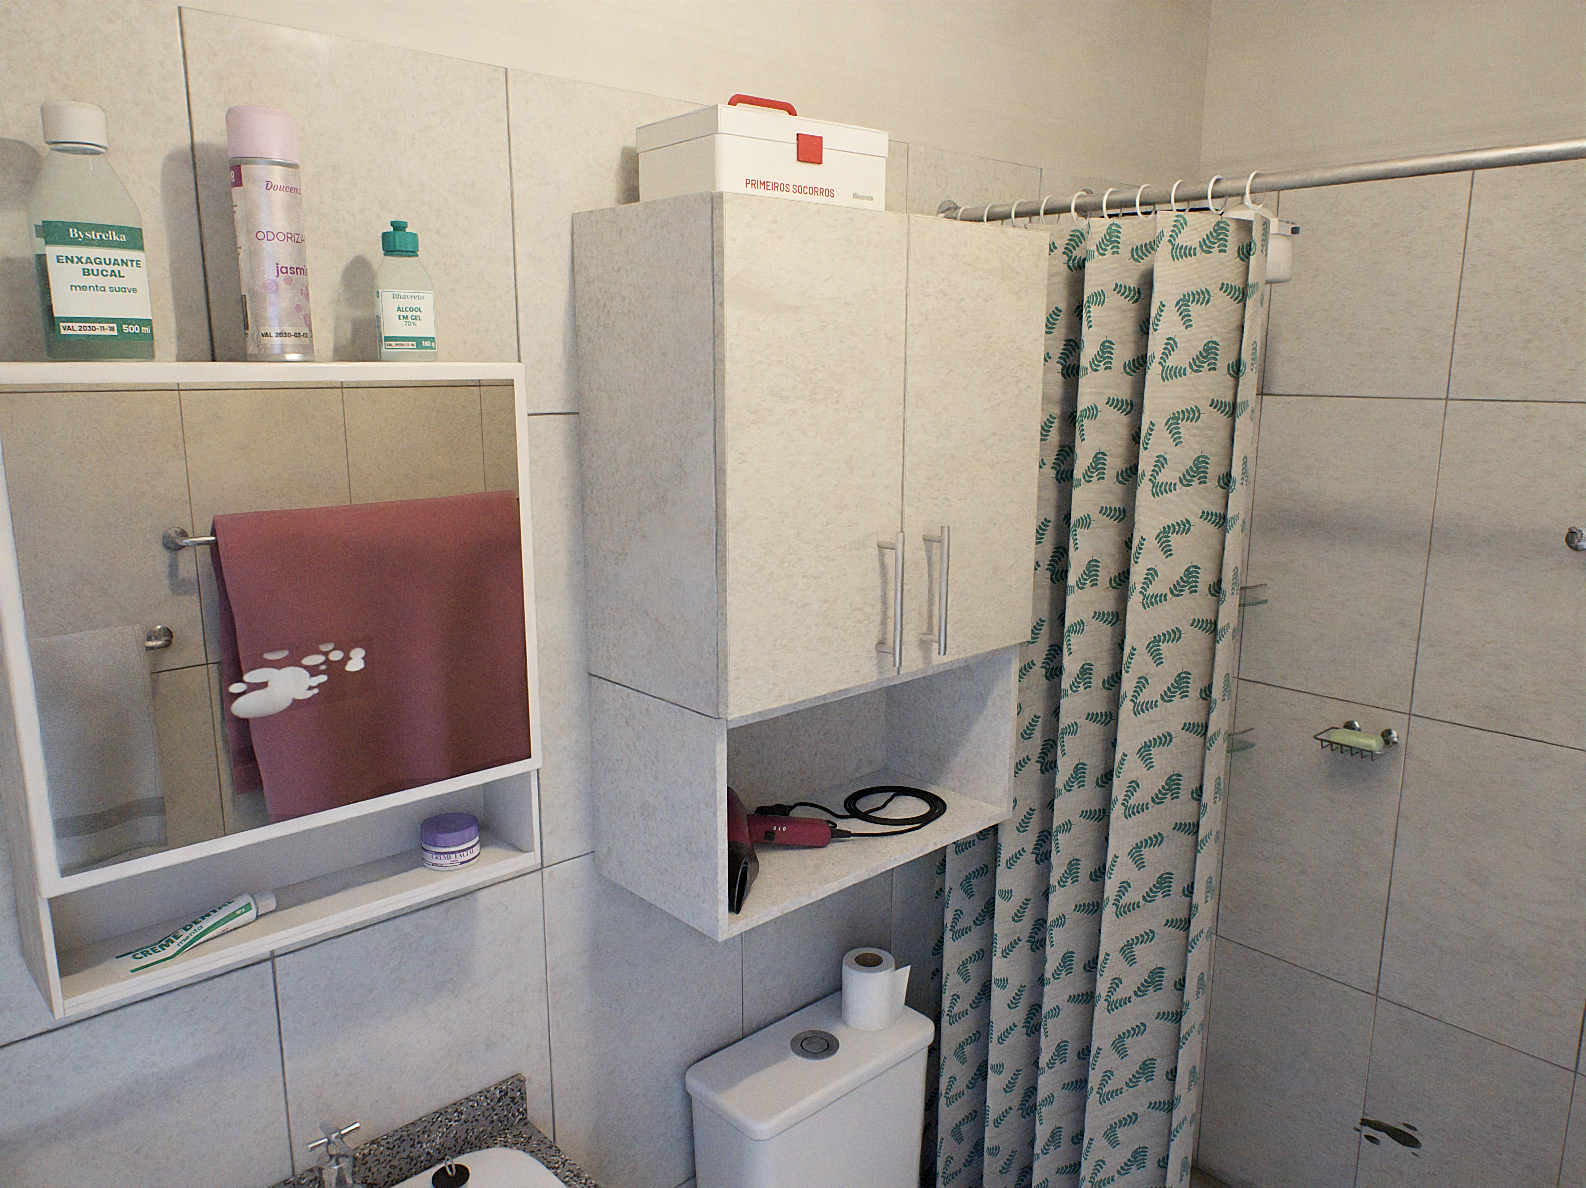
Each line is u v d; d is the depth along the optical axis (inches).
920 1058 70.19
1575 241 72.79
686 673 51.99
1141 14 82.01
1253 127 86.81
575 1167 55.49
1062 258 64.07
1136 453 64.23
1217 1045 99.47
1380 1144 90.07
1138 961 66.33
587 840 59.80
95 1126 45.67
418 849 52.70
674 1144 67.41
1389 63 79.43
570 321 54.50
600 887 60.89
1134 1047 67.63
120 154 41.24
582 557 56.96
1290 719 90.70
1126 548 65.15
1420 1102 87.34
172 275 42.94
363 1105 53.44
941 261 55.01
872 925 76.70
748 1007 69.86
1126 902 64.93
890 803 68.08
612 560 55.15
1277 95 85.21
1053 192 77.81
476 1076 57.40
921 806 67.64
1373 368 82.62
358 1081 53.08
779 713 53.41
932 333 55.36
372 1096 53.68
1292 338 86.53
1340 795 88.61
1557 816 77.93
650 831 55.96
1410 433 81.43
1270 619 90.78
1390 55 79.32
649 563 52.93
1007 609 62.87
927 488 56.84
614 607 55.58
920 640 58.27
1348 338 83.59
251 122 40.69
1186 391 59.75
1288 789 91.61
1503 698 79.36
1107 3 79.16
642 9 54.91
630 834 57.34
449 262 50.07
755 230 47.15
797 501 51.05
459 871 50.46
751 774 66.11
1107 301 61.08
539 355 53.67
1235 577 62.38
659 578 52.52
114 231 38.51
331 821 44.51
